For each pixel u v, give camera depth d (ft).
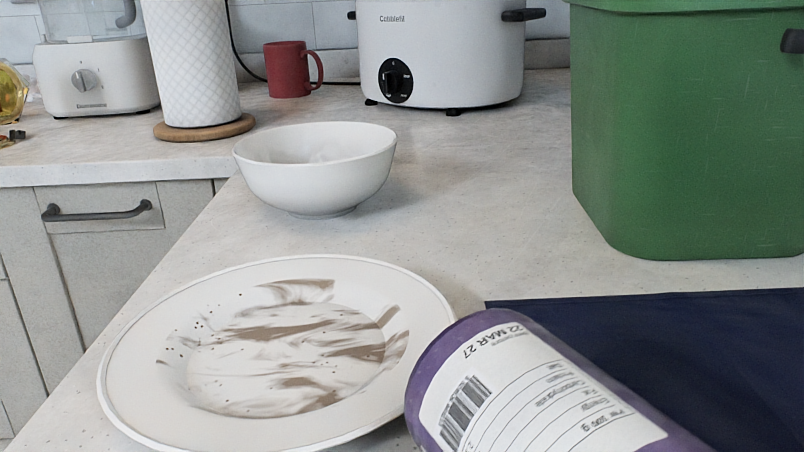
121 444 0.957
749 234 1.408
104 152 2.666
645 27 1.235
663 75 1.255
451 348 0.767
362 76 3.307
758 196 1.364
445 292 1.364
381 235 1.678
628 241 1.465
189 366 1.114
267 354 1.138
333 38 4.259
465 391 0.708
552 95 3.395
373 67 3.158
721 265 1.424
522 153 2.359
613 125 1.402
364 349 1.139
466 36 2.853
